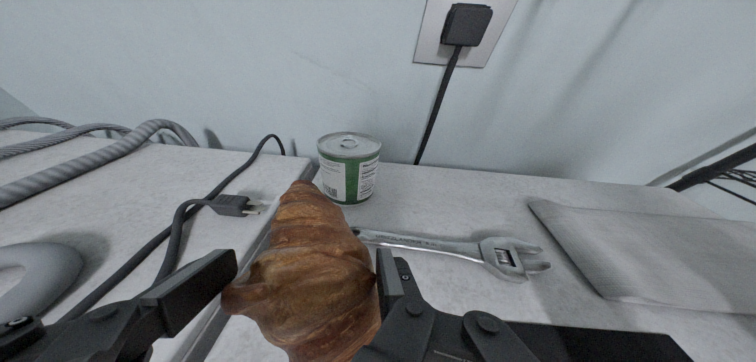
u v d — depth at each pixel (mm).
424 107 389
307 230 103
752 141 389
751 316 176
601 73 320
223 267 93
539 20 276
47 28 335
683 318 171
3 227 200
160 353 134
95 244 192
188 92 406
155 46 343
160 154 324
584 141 419
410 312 57
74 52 362
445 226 239
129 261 175
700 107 348
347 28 301
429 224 240
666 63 303
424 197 281
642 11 261
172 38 331
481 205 275
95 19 319
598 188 330
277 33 314
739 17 258
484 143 444
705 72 308
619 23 272
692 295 180
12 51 370
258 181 287
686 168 452
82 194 242
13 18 327
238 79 376
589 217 254
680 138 396
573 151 441
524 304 172
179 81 389
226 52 341
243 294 74
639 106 355
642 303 178
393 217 246
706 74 309
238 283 98
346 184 219
